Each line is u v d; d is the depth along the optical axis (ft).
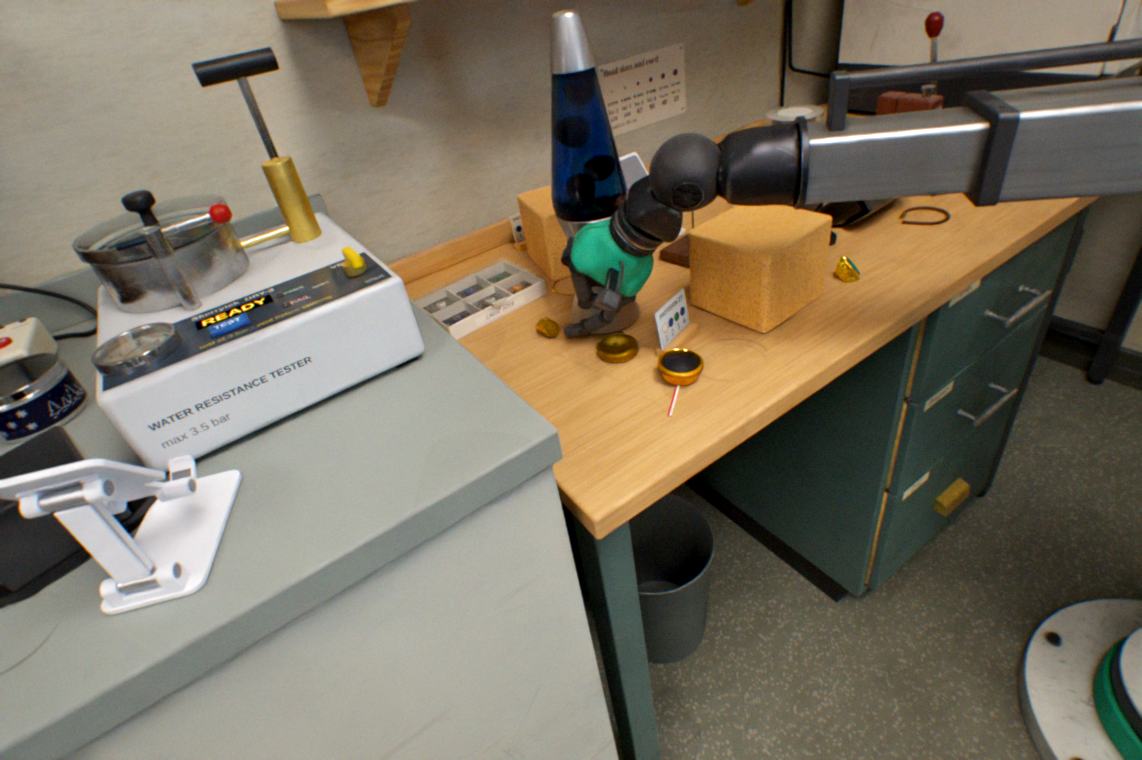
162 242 1.620
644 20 3.578
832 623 3.968
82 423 1.874
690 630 3.741
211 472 1.582
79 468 1.039
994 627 3.793
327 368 1.697
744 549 4.527
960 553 4.238
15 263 2.409
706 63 3.967
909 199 3.193
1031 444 4.928
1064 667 3.411
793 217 2.408
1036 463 4.767
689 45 3.833
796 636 3.934
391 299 1.722
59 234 2.451
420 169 3.178
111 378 1.470
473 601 1.654
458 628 1.664
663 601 3.433
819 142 1.703
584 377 2.334
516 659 1.879
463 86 3.132
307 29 2.648
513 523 1.618
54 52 2.233
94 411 1.922
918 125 1.668
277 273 1.866
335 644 1.434
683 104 3.987
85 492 1.084
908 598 4.029
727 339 2.398
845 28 4.076
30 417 1.808
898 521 3.485
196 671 1.203
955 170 1.678
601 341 2.436
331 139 2.879
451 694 1.764
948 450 3.481
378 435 1.604
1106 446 4.800
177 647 1.163
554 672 2.035
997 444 4.021
